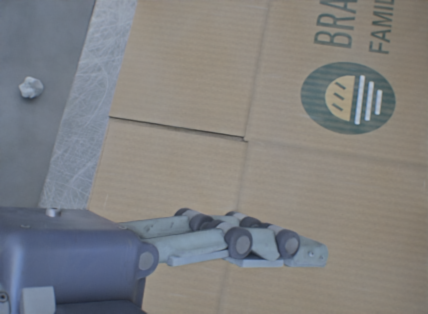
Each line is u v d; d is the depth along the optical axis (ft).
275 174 2.067
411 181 2.029
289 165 2.074
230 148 2.107
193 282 1.971
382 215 1.999
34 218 0.807
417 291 1.917
